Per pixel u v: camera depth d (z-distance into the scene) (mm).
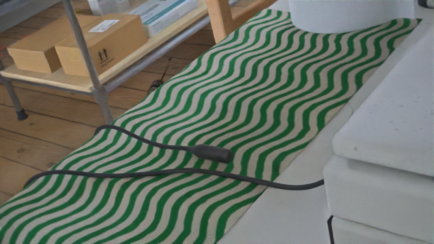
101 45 2086
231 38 748
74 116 2402
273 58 682
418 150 225
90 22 2330
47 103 2567
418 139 231
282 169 498
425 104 250
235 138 555
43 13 3726
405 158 228
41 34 2339
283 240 428
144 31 2244
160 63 2660
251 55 700
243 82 648
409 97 258
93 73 1996
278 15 787
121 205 506
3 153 2270
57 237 487
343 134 245
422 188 227
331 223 271
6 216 526
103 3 2543
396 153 230
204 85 660
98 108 2415
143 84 2513
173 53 2723
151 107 643
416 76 271
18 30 3543
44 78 2193
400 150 229
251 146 538
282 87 618
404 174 236
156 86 2324
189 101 635
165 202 496
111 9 2582
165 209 488
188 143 566
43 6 3783
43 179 565
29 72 2278
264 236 436
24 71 2299
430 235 235
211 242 442
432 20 676
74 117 2395
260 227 445
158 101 651
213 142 557
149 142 576
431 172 223
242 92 629
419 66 278
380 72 602
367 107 258
